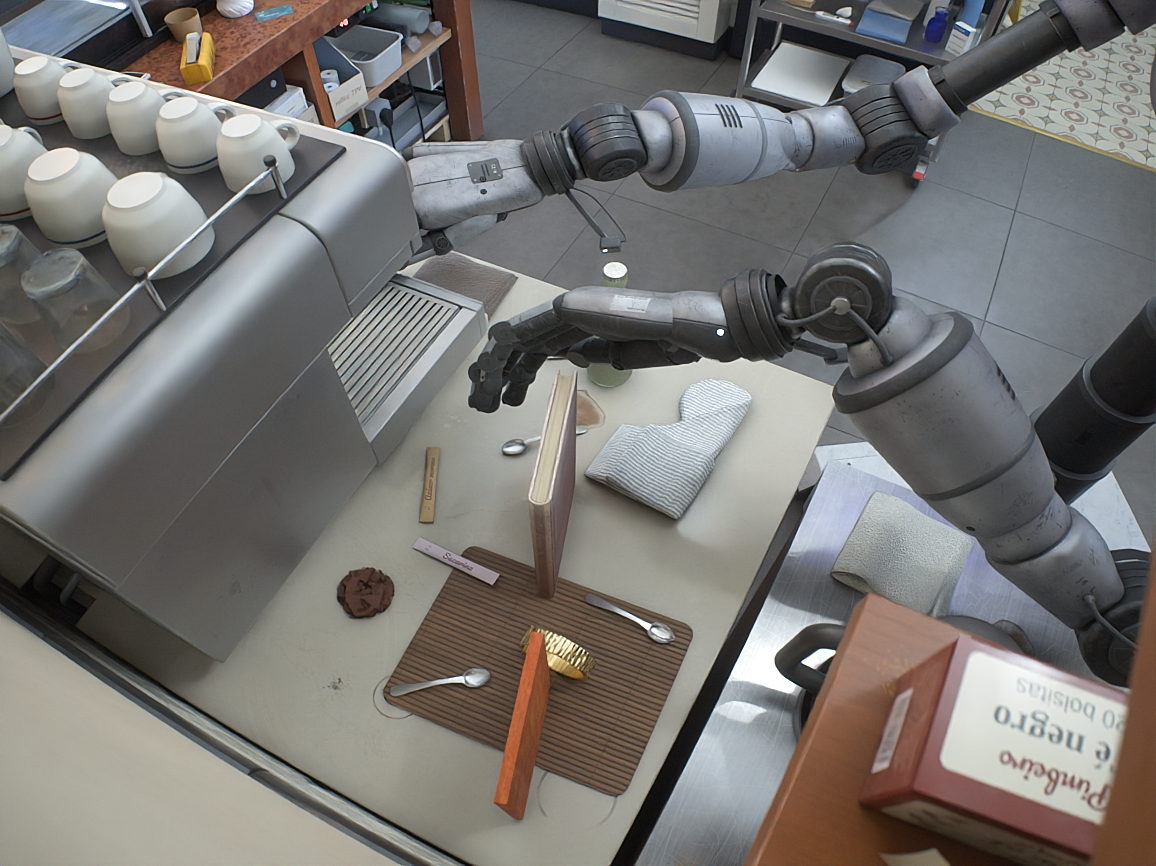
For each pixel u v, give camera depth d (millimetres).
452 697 841
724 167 1045
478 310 1006
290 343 684
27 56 826
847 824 334
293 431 747
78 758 240
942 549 905
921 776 282
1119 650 699
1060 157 2733
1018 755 285
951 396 646
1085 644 714
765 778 774
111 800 212
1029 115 2875
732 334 708
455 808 780
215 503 680
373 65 2072
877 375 671
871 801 324
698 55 3021
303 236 653
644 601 906
